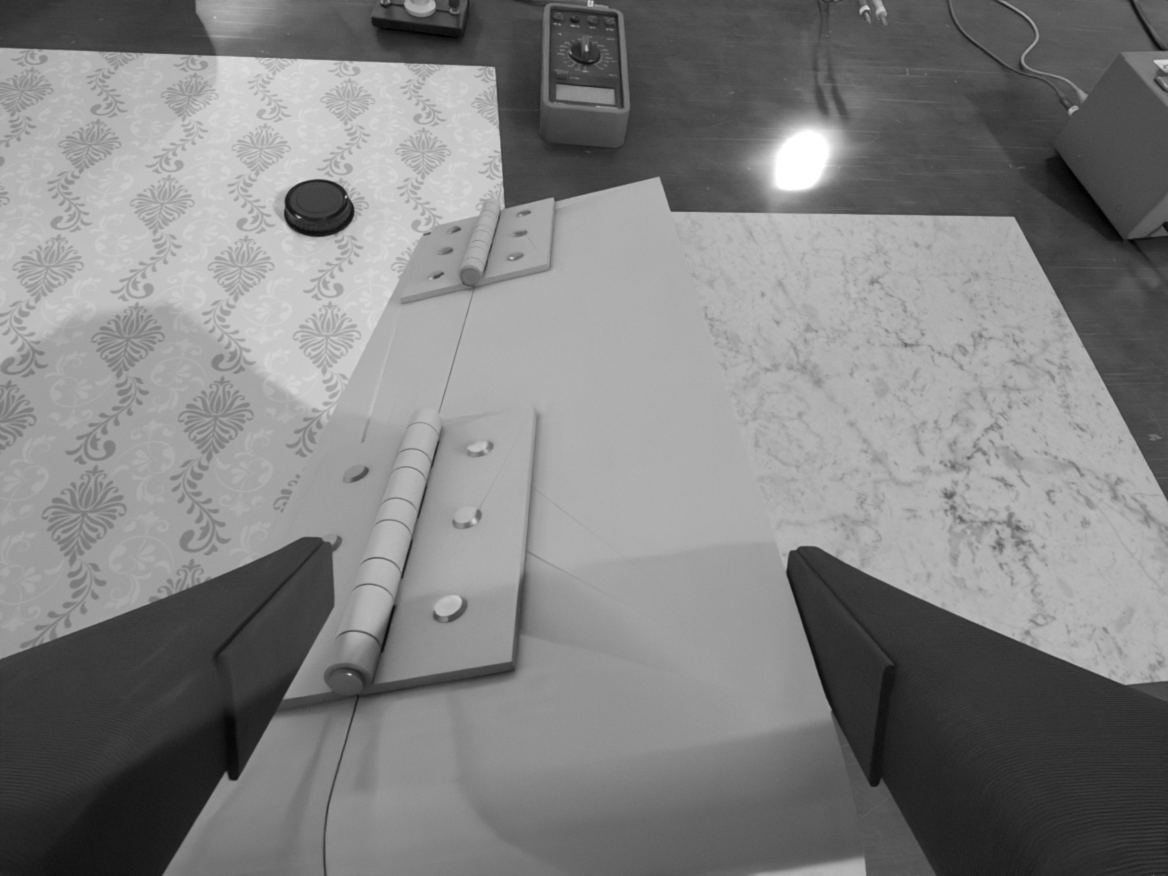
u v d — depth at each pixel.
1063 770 0.063
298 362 0.625
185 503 0.552
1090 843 0.056
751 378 0.666
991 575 0.593
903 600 0.097
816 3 1.003
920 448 0.647
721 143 0.832
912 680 0.080
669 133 0.831
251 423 0.591
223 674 0.081
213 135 0.750
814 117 0.875
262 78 0.802
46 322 0.618
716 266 0.731
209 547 0.537
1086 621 0.581
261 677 0.089
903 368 0.691
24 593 0.507
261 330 0.637
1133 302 0.775
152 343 0.619
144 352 0.614
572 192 0.766
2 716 0.066
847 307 0.723
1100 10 1.079
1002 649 0.084
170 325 0.630
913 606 0.096
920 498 0.622
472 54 0.865
